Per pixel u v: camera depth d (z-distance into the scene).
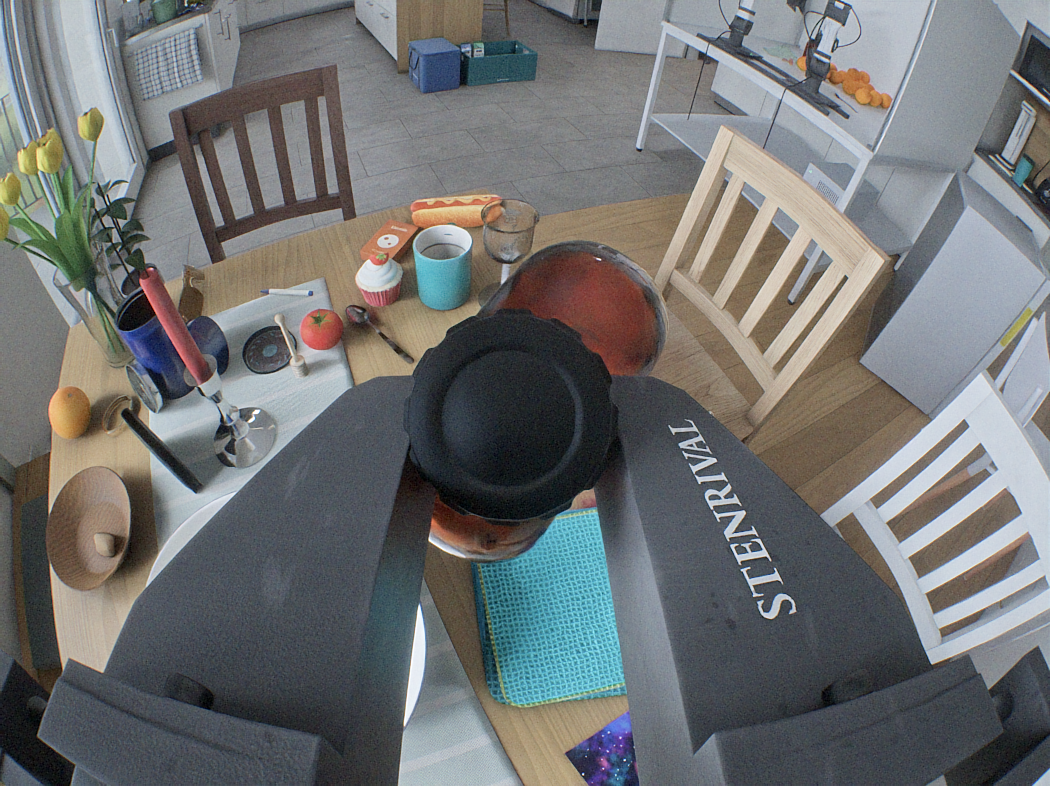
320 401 0.612
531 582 0.505
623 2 3.285
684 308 1.849
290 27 4.056
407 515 0.076
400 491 0.072
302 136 2.428
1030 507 0.477
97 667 0.368
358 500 0.068
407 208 0.850
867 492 0.781
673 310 1.836
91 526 0.461
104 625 0.402
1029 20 0.810
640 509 0.068
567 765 0.405
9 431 0.766
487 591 0.495
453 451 0.074
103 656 0.379
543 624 0.480
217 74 2.139
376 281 0.674
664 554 0.061
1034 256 1.052
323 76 0.905
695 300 1.078
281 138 0.990
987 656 0.873
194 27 1.776
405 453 0.077
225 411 0.510
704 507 0.068
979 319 1.285
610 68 3.379
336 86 0.937
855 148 1.358
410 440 0.075
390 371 0.649
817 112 1.428
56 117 1.101
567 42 3.731
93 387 0.581
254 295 0.707
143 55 1.705
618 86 3.137
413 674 0.384
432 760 0.396
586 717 0.436
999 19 0.806
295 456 0.076
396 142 2.394
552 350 0.073
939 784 0.681
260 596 0.053
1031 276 1.031
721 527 0.065
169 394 0.578
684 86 3.347
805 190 0.752
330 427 0.082
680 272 1.084
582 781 0.395
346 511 0.066
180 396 0.588
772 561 0.059
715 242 0.986
